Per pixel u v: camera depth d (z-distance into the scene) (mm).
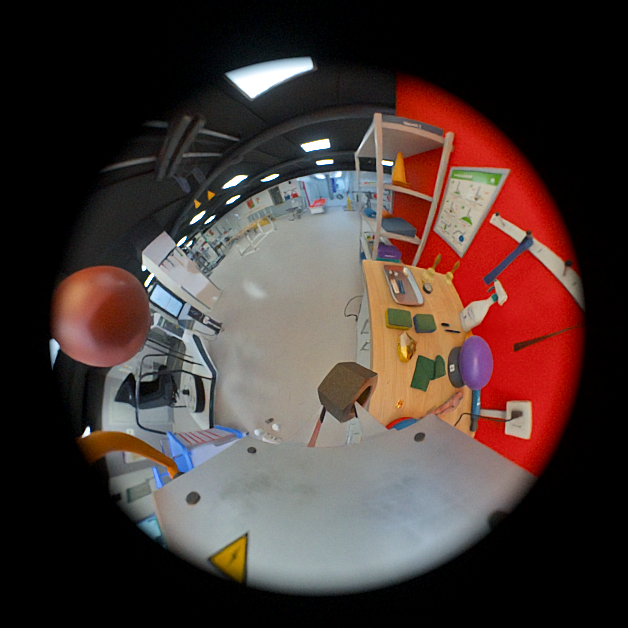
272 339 1477
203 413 973
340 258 1909
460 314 274
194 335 1024
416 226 538
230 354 1522
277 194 3614
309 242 2414
